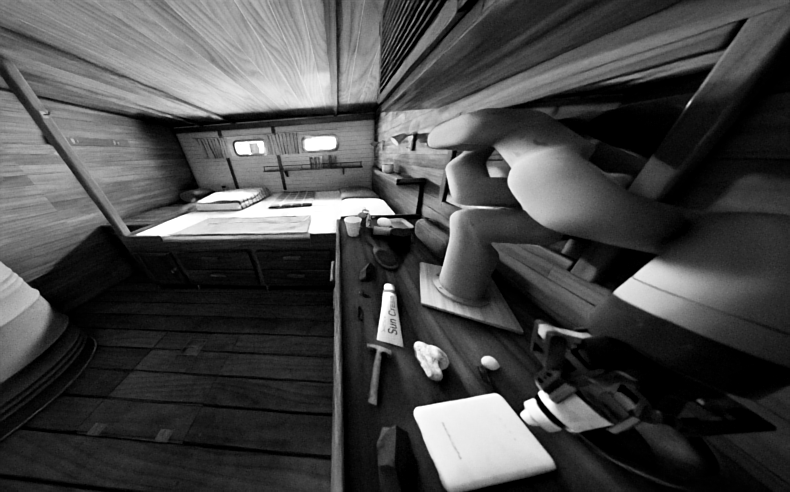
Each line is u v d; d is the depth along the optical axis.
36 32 0.686
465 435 0.230
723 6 0.201
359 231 0.863
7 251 1.071
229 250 1.220
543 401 0.194
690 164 0.217
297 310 1.209
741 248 0.129
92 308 1.325
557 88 0.339
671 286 0.147
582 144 0.232
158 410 0.759
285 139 2.093
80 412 0.766
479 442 0.224
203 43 0.792
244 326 1.116
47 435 0.706
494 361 0.305
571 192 0.187
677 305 0.142
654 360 0.145
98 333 1.124
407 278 0.532
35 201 1.179
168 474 0.602
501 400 0.260
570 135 0.252
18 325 0.750
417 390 0.285
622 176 0.274
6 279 0.764
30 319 0.790
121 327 1.157
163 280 1.386
